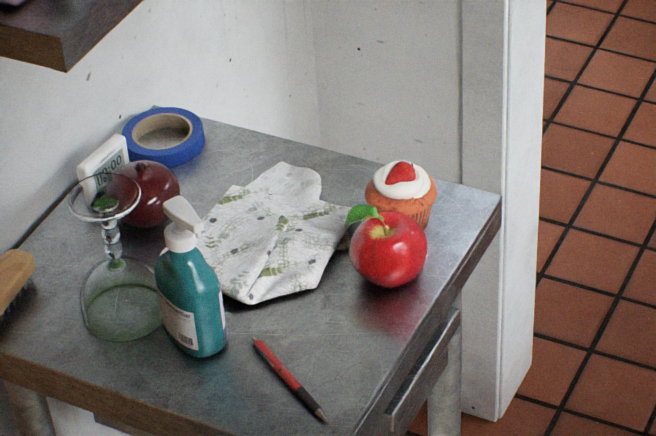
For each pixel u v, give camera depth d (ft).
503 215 7.696
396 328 5.165
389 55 7.401
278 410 4.911
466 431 8.616
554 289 9.442
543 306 9.335
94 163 5.574
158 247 5.523
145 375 5.050
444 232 5.516
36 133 5.594
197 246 5.461
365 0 7.255
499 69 7.109
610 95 10.914
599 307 9.306
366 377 5.003
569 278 9.510
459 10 7.049
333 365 5.050
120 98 6.067
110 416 5.098
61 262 5.486
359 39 7.421
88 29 4.216
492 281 7.978
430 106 7.487
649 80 11.045
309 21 7.456
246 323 5.213
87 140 5.928
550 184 10.195
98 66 5.854
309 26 7.471
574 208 10.005
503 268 7.933
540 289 9.448
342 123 7.812
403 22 7.237
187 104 6.579
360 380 4.994
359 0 7.270
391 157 7.809
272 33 7.129
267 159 5.874
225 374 5.039
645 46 11.365
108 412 5.088
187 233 4.861
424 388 5.658
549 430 8.597
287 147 5.924
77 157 5.896
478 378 8.484
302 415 4.891
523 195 7.871
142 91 6.207
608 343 9.077
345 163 5.835
